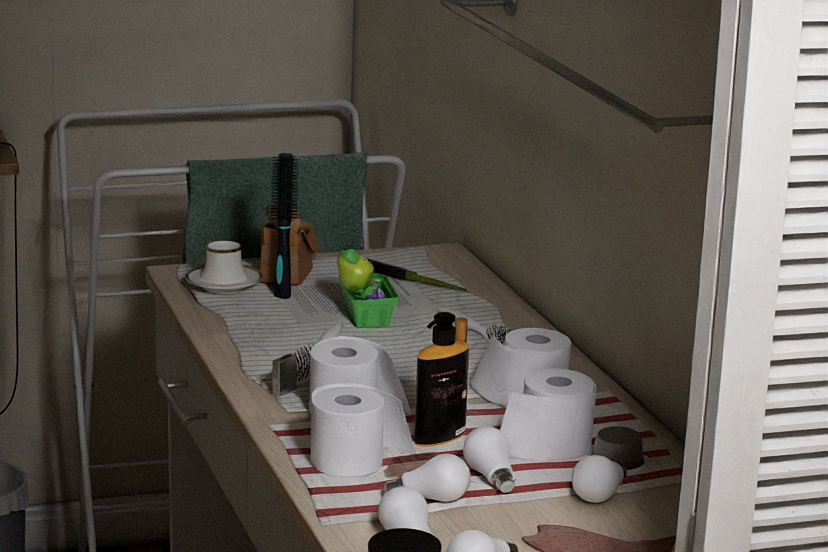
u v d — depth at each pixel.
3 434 3.991
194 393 3.045
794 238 1.898
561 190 3.013
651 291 2.737
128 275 3.972
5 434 3.992
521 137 3.152
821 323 1.926
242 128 3.953
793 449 1.964
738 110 1.837
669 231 2.669
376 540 2.248
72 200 3.882
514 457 2.595
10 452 4.008
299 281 3.192
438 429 2.619
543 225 3.092
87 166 3.870
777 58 1.815
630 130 2.762
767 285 1.891
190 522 3.424
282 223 3.099
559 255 3.040
